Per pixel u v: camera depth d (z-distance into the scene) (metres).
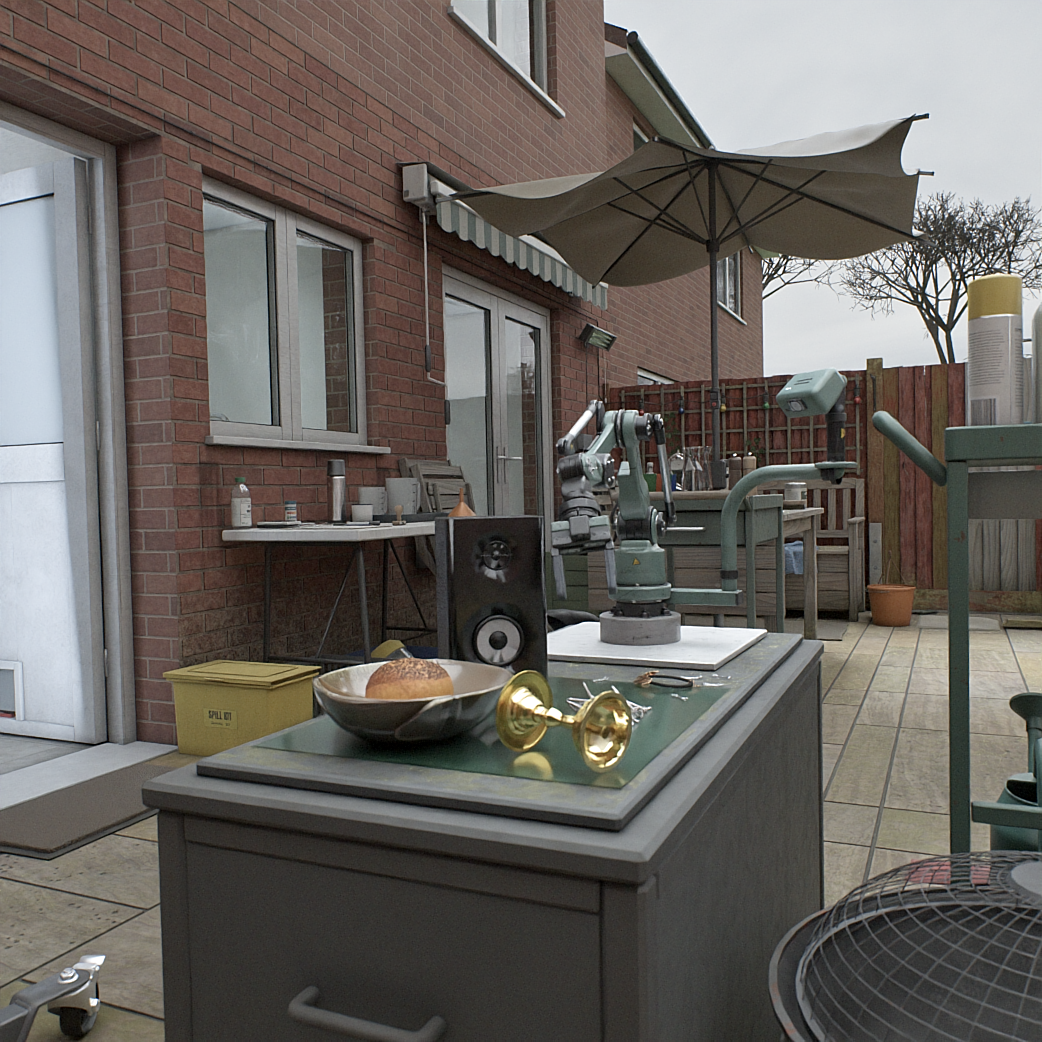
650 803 0.885
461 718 1.010
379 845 0.878
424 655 4.109
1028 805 1.332
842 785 2.665
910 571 6.347
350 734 1.100
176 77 3.245
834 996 1.026
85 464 3.244
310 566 3.902
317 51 3.968
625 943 0.777
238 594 3.509
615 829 0.809
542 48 6.361
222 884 0.962
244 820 0.934
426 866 0.854
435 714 0.978
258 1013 0.949
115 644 3.294
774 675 1.482
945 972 1.099
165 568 3.251
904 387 6.315
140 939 1.819
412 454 4.650
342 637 4.103
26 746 3.297
